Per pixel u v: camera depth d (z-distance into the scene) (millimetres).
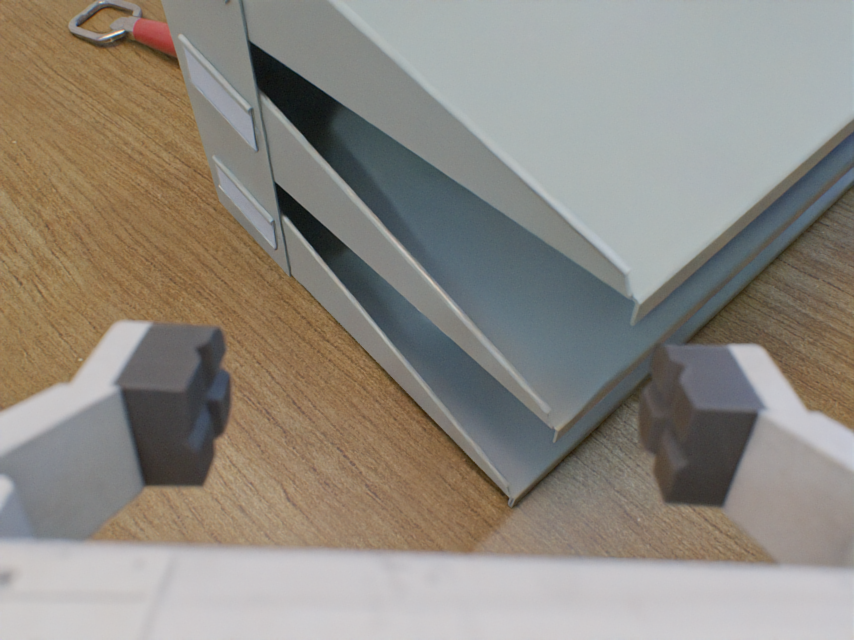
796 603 54
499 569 56
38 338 343
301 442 325
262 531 303
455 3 254
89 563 54
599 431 339
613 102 212
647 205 183
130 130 417
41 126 414
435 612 52
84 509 87
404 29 244
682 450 95
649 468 331
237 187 343
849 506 80
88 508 88
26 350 339
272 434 326
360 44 191
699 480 95
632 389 339
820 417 87
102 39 445
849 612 53
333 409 335
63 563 54
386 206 298
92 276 363
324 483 316
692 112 207
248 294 364
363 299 363
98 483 88
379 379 344
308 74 225
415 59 232
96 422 85
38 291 356
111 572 54
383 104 199
